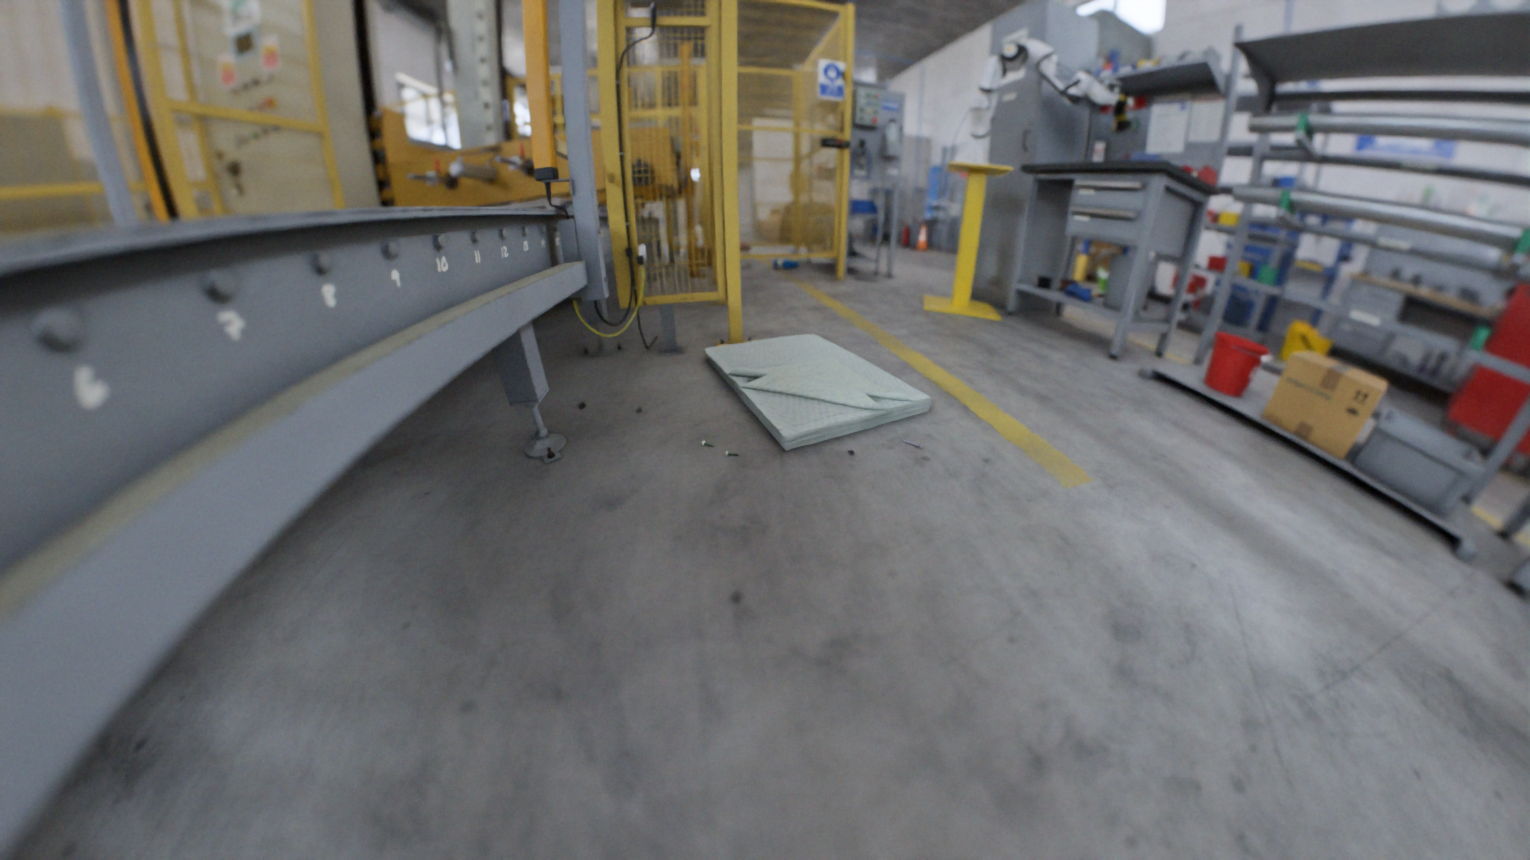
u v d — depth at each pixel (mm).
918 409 971
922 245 7069
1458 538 344
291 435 161
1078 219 1538
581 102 730
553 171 767
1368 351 1775
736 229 1239
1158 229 1264
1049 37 1440
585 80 719
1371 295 1686
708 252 3968
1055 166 1551
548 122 709
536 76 644
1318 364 708
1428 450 426
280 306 201
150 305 95
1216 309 1270
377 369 249
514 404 711
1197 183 1111
